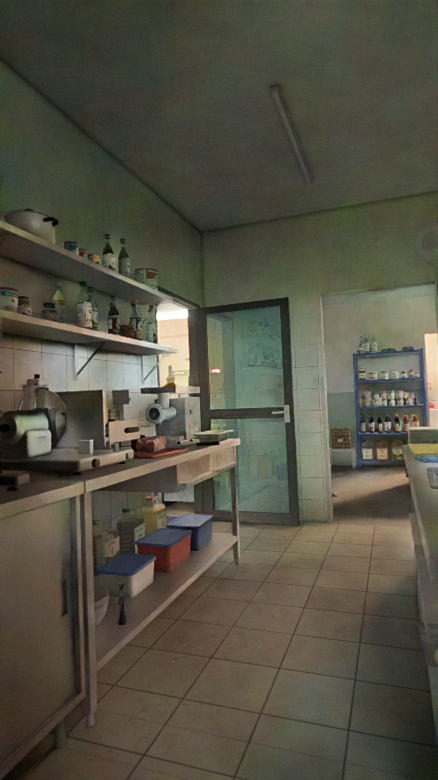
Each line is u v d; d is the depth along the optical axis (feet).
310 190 12.768
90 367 9.438
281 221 14.610
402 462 23.336
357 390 25.444
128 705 5.780
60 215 8.798
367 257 13.718
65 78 8.070
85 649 5.434
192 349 15.066
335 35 7.360
